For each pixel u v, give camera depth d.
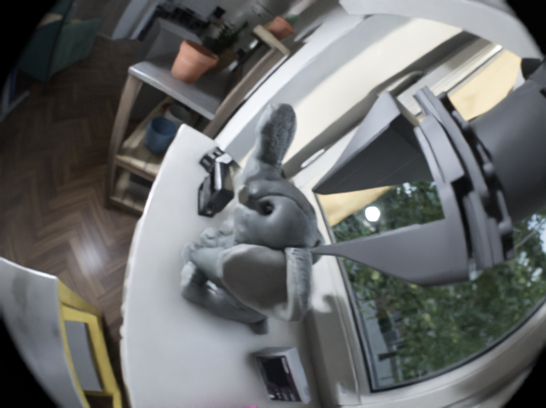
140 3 1.026
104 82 0.994
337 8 0.408
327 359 0.281
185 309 0.220
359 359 0.252
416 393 0.131
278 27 0.392
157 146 0.689
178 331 0.191
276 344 0.291
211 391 0.157
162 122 0.725
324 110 0.453
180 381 0.141
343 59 0.340
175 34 0.768
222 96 0.683
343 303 0.330
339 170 0.102
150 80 0.383
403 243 0.053
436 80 0.294
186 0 2.470
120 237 0.766
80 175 0.662
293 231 0.176
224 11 5.923
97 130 0.850
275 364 0.216
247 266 0.172
